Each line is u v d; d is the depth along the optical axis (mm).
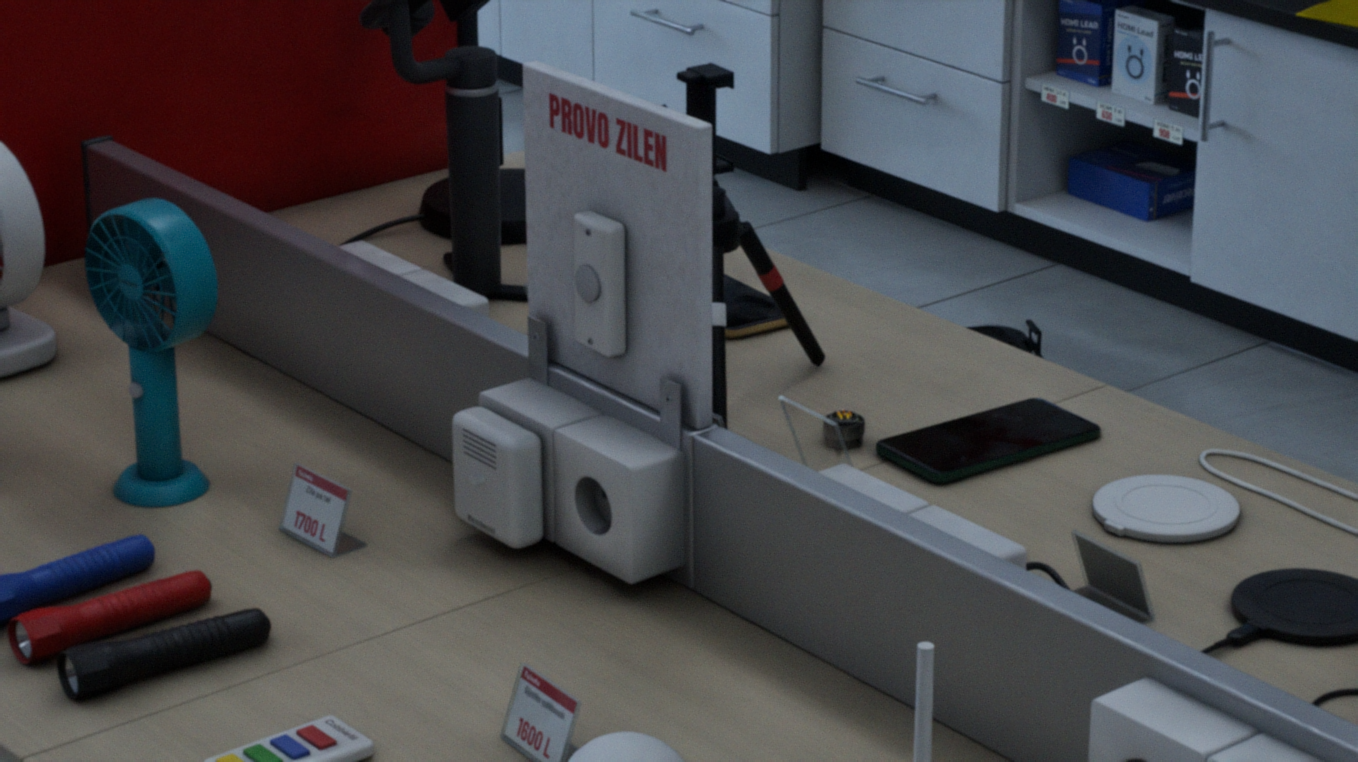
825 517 1916
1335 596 2015
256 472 2225
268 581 2063
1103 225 5116
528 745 1845
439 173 2835
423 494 2189
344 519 2152
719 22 5538
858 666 1926
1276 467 2220
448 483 2206
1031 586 1798
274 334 2391
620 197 2012
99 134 2615
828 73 5479
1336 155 4630
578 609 2023
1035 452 2238
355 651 1970
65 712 1898
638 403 2051
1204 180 4847
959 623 1842
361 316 2285
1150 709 1691
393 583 2059
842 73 5450
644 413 2039
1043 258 5264
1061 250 5226
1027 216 5204
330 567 2082
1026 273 5196
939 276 5184
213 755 1848
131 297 2138
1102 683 1757
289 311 2365
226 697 1915
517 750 1852
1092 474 2215
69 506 2174
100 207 2564
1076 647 1767
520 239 2659
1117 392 2353
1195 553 2095
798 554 1946
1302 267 4734
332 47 2737
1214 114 4798
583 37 5862
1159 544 2108
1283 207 4735
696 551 2030
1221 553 2095
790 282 2573
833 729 1873
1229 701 1682
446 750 1852
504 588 2052
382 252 2360
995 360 2413
